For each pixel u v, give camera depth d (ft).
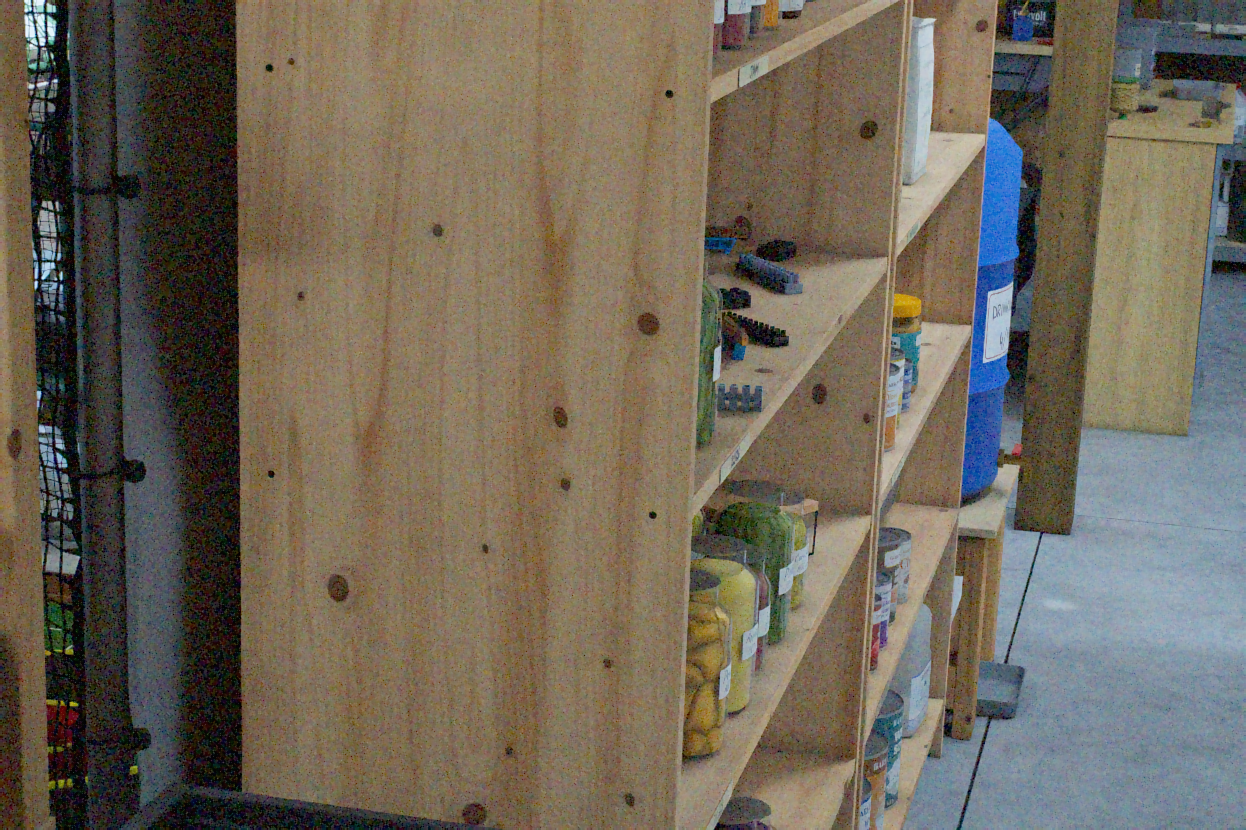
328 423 6.634
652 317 6.321
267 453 6.704
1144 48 24.795
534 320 6.407
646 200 6.247
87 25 6.392
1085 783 14.577
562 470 6.492
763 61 6.879
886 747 12.498
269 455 6.704
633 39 6.151
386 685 6.788
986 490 15.575
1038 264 19.043
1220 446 22.420
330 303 6.544
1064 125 18.726
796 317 8.825
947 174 12.337
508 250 6.377
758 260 9.551
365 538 6.691
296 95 6.421
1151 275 22.452
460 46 6.272
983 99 13.833
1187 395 22.641
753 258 9.586
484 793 6.793
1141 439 22.572
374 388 6.573
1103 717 15.644
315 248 6.516
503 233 6.369
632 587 6.524
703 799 7.364
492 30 6.240
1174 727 15.516
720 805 7.369
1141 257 22.434
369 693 6.808
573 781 6.713
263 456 6.709
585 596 6.565
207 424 7.386
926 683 14.325
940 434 14.383
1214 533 19.713
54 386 19.900
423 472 6.597
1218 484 21.152
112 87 6.477
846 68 9.913
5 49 6.039
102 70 6.436
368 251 6.479
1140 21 25.371
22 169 6.186
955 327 14.104
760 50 6.993
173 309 7.340
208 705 7.533
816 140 10.018
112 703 6.900
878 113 9.925
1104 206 22.406
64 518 18.291
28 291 6.282
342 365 6.580
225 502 7.439
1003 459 15.439
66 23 6.481
